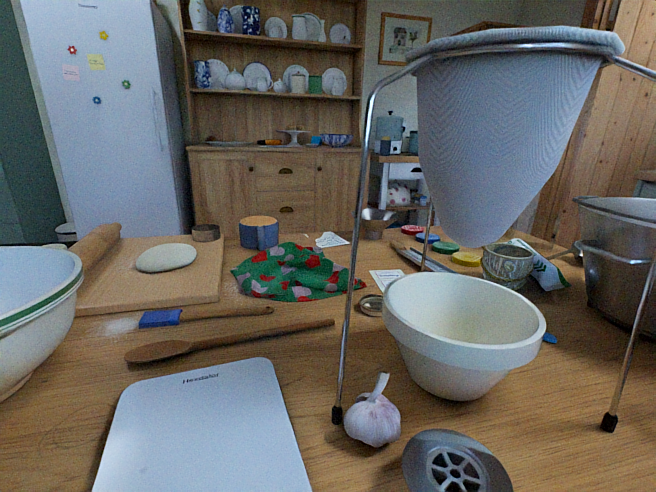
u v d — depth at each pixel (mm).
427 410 378
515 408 384
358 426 321
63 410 366
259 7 2372
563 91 262
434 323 486
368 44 2648
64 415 360
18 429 342
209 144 2472
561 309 605
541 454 329
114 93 1853
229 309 559
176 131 2255
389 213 1008
